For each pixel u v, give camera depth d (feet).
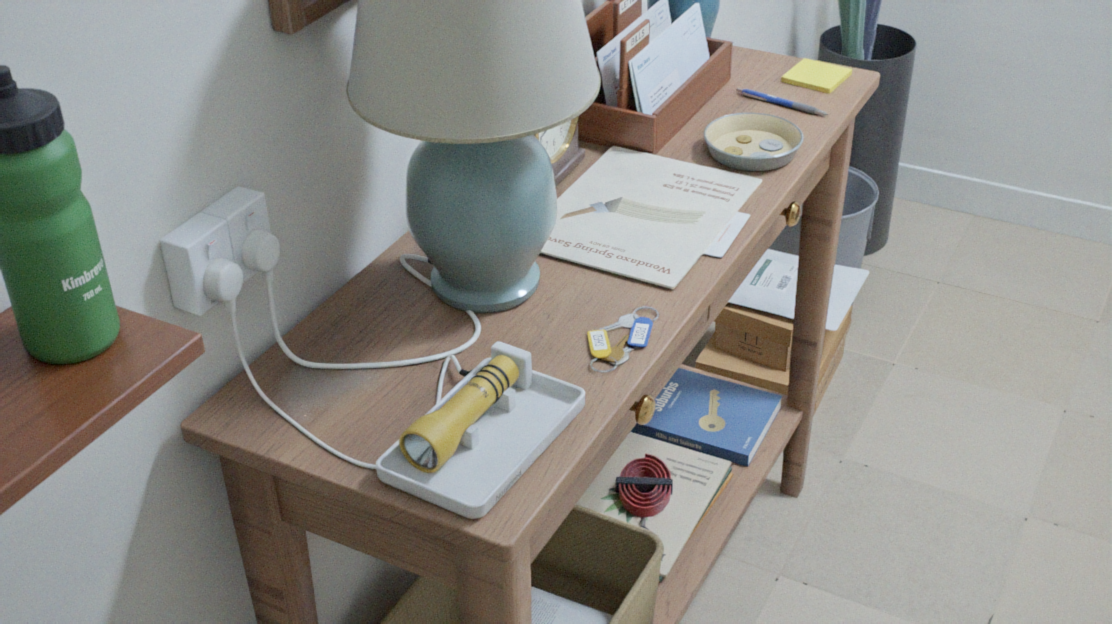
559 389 4.456
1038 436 8.297
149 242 4.135
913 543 7.563
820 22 10.006
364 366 4.617
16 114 3.116
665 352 4.705
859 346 9.092
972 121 10.126
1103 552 7.484
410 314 4.892
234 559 4.989
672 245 5.204
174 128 4.103
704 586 7.322
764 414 7.363
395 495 4.099
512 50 4.144
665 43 6.002
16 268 3.288
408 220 4.765
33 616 4.115
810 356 7.283
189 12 4.033
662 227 5.315
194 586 4.810
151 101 3.987
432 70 4.152
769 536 7.627
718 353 8.389
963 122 10.163
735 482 7.033
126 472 4.320
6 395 3.366
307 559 4.876
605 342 4.694
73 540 4.183
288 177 4.675
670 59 6.050
